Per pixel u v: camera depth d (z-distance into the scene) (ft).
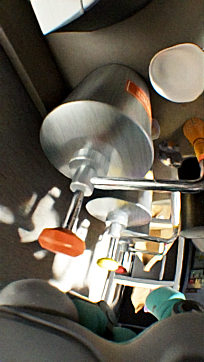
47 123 0.498
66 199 1.160
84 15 0.265
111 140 0.471
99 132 0.458
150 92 0.828
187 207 0.955
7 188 0.662
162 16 0.449
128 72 0.648
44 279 0.895
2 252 0.612
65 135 0.505
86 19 0.296
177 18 0.446
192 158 1.117
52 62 0.759
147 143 0.462
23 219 0.760
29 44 0.536
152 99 0.866
